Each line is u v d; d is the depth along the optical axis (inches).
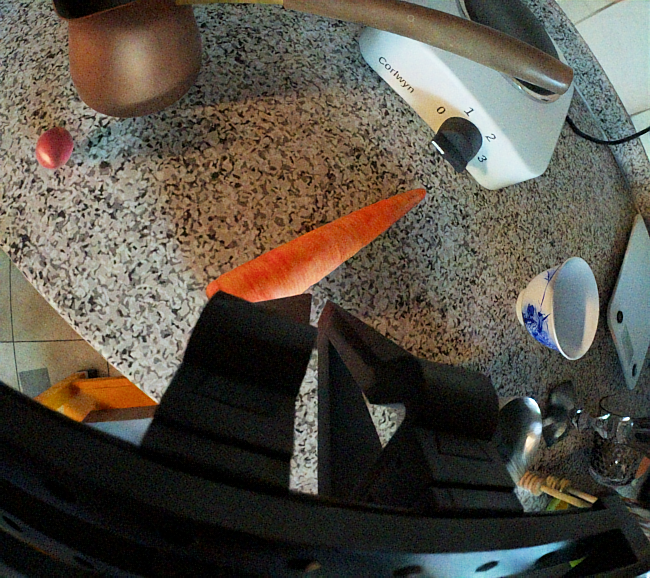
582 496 10.03
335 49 8.68
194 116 7.29
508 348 10.67
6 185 5.63
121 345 6.65
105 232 6.57
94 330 6.44
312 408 8.15
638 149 13.46
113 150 6.62
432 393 2.28
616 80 12.02
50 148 5.29
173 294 7.10
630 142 13.60
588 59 12.09
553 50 8.90
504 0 8.10
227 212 7.56
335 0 4.14
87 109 6.34
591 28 10.88
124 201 6.73
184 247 7.21
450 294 9.75
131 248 6.78
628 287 13.51
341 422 3.64
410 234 9.30
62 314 6.21
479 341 10.16
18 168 5.74
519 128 8.11
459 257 9.93
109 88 5.56
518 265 10.95
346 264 8.58
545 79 4.16
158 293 6.98
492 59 4.22
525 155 8.11
